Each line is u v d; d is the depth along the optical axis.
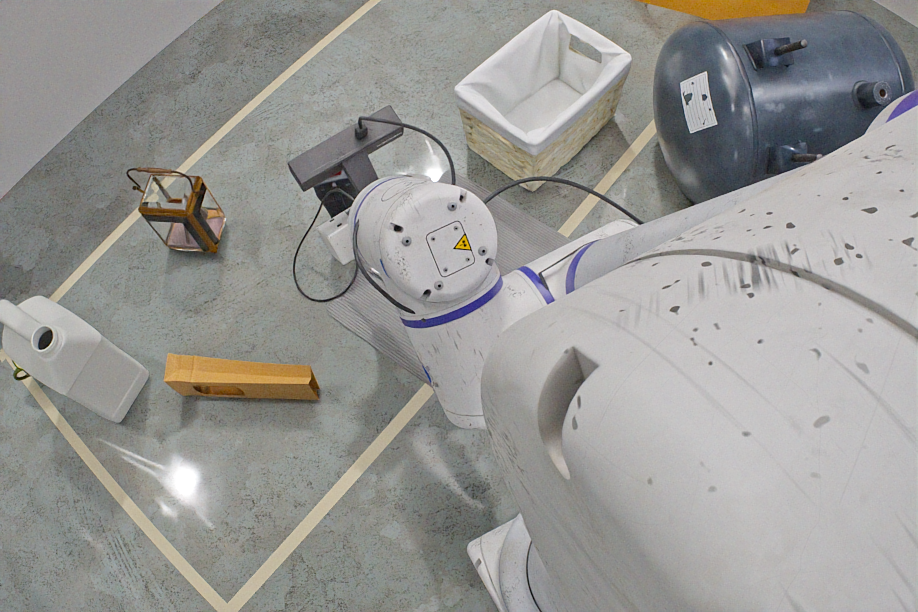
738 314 0.069
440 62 1.197
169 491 0.906
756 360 0.063
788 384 0.060
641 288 0.082
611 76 0.986
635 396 0.065
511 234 1.045
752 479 0.054
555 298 0.637
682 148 0.928
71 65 1.100
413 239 0.571
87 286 1.046
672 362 0.067
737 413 0.059
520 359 0.085
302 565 0.861
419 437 0.927
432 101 1.161
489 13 1.244
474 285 0.598
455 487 0.897
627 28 1.218
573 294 0.095
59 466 0.924
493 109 0.978
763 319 0.067
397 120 0.728
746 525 0.052
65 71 1.097
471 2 1.259
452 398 0.645
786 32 0.850
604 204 1.063
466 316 0.608
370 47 1.221
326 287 1.025
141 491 0.907
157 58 1.246
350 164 0.721
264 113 1.169
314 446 0.927
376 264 0.621
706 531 0.054
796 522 0.051
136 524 0.887
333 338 0.992
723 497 0.054
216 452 0.928
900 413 0.055
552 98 1.129
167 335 1.004
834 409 0.057
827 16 0.881
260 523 0.885
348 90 1.180
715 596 0.052
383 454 0.919
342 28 1.245
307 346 0.988
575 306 0.087
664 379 0.065
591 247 0.598
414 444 0.923
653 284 0.082
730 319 0.069
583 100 0.970
